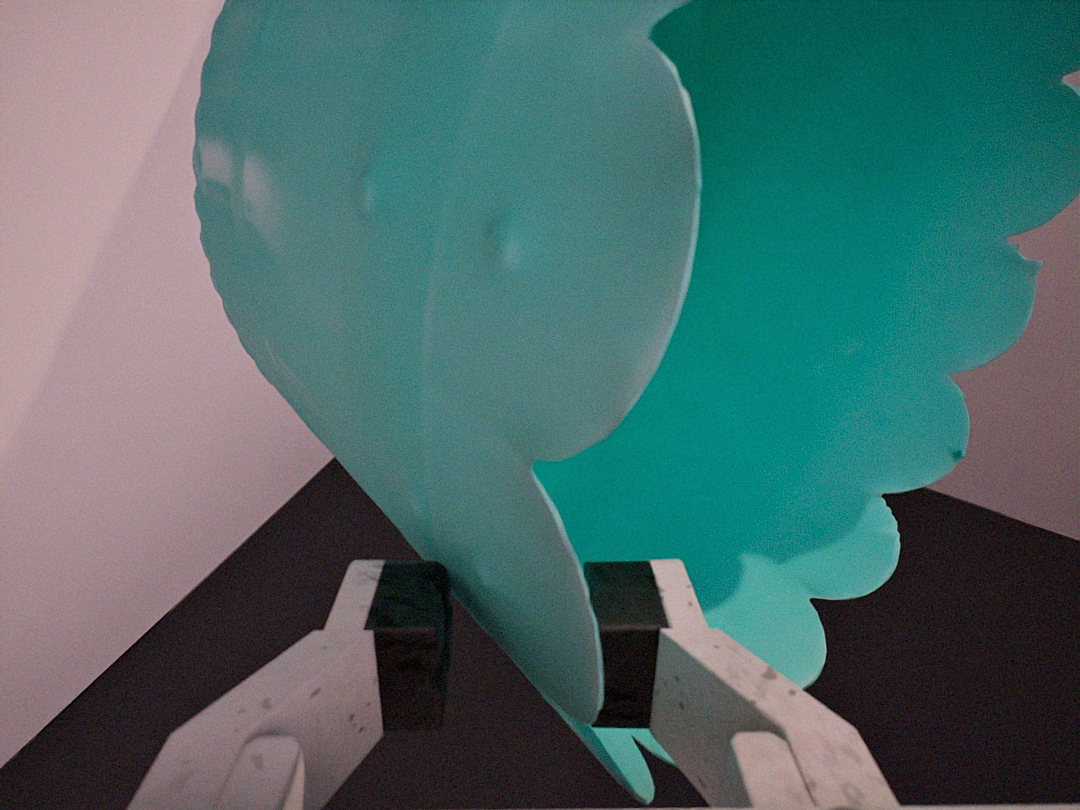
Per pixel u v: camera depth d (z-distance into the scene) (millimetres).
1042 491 596
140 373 465
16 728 469
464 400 73
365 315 87
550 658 76
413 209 75
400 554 601
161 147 427
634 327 52
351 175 87
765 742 67
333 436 119
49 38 355
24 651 456
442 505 85
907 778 457
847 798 62
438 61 74
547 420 62
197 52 428
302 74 98
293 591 573
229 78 120
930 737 478
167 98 420
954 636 536
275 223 107
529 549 70
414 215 75
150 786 62
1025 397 554
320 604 564
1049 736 477
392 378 85
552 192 59
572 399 59
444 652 99
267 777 63
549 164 60
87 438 446
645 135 52
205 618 555
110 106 392
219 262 137
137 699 504
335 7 94
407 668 87
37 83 356
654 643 86
